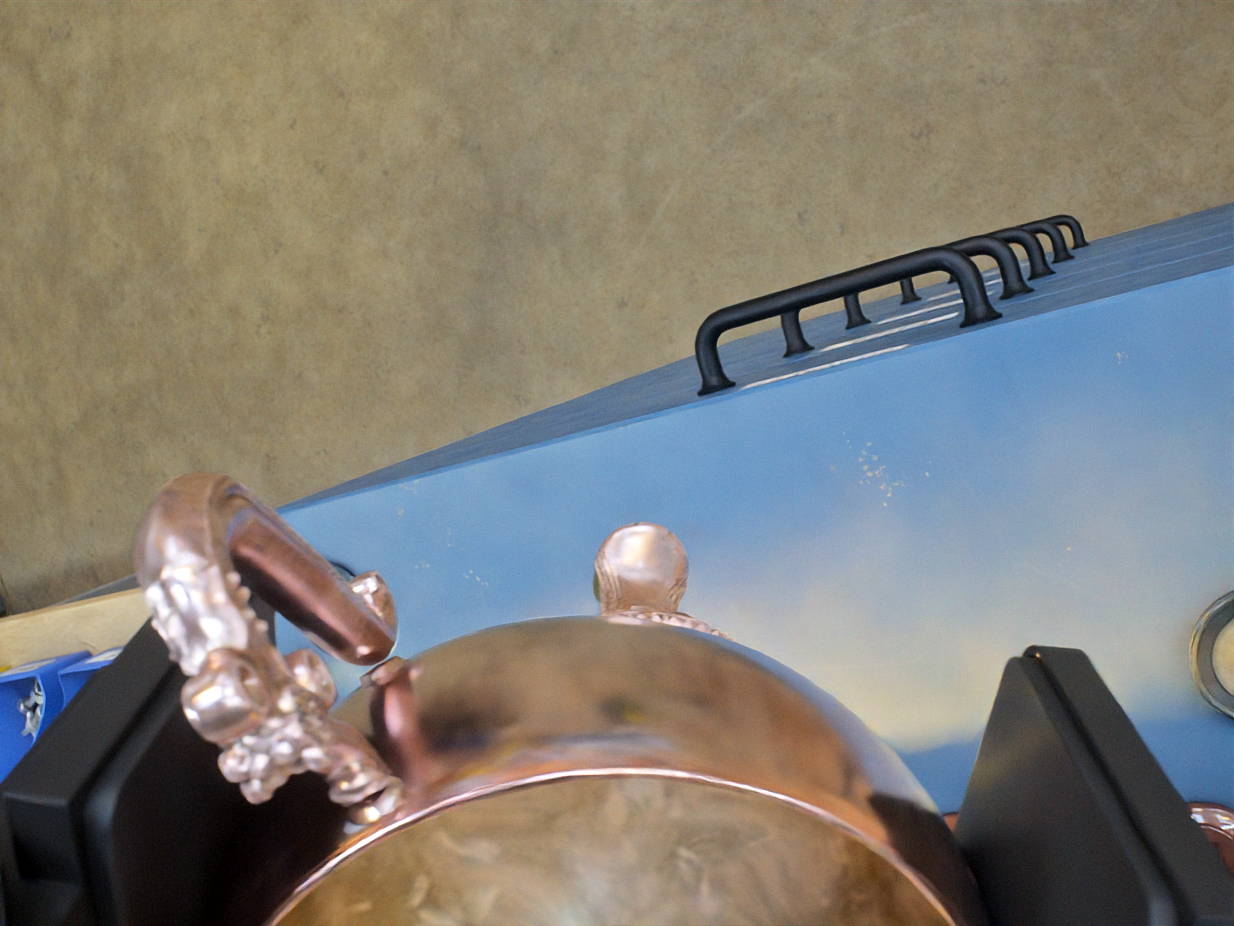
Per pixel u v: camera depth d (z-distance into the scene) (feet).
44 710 3.332
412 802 0.274
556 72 4.770
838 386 1.358
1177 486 1.187
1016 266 1.796
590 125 4.754
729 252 4.589
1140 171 3.740
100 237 6.540
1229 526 1.168
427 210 5.284
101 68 6.195
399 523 1.769
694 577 1.525
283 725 0.228
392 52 5.163
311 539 1.879
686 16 4.420
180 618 0.231
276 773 0.233
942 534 1.337
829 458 1.386
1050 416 1.240
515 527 1.655
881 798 0.301
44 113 6.548
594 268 4.918
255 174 5.779
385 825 0.271
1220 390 1.141
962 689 1.371
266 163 5.722
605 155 4.755
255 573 0.295
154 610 0.234
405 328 5.523
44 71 6.460
